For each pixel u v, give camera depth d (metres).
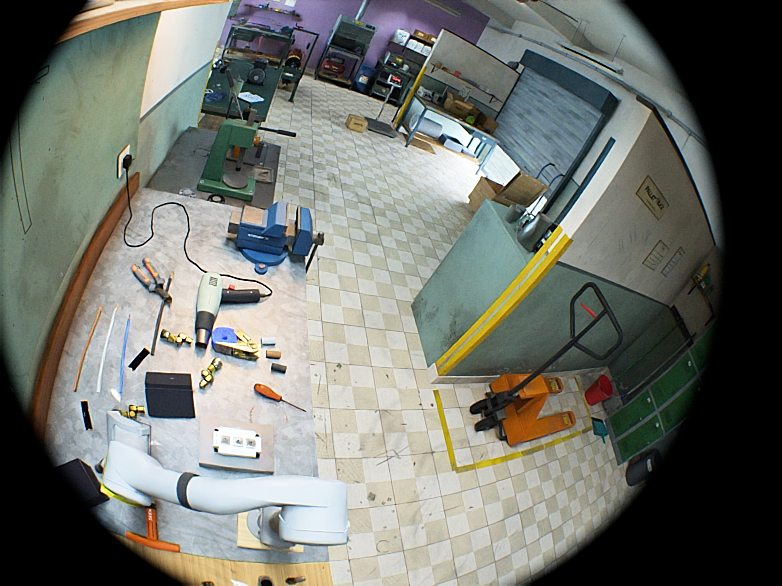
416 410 1.968
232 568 0.424
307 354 0.947
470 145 6.131
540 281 1.554
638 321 2.330
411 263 3.063
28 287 0.423
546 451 2.002
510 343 1.959
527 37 5.018
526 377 1.803
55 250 0.545
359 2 5.911
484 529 1.411
